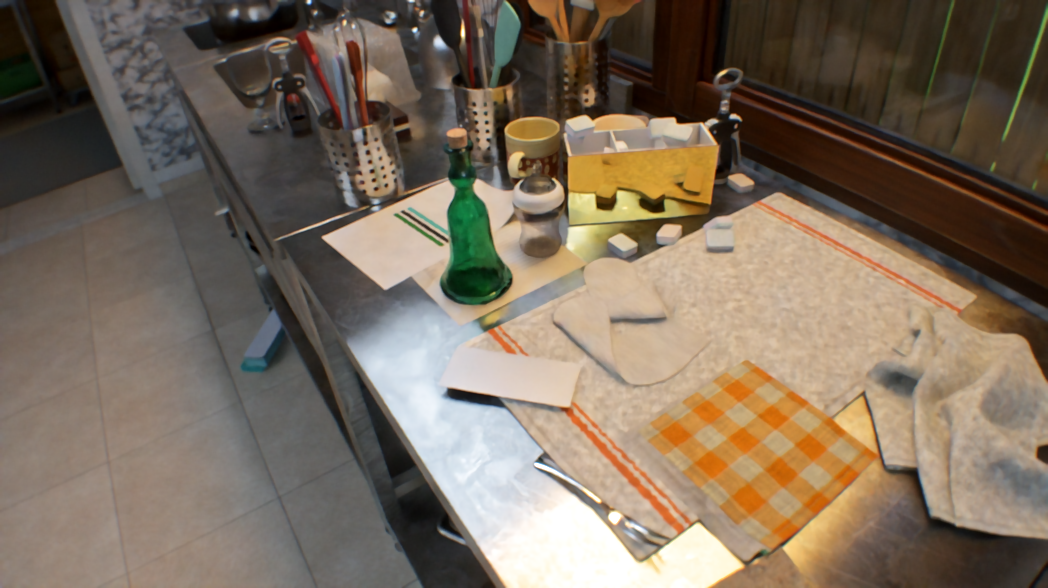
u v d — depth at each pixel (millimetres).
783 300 780
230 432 1829
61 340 2204
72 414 1909
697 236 900
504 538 555
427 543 1355
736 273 828
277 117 1274
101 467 1740
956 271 819
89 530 1574
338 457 1740
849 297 777
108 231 2807
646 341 732
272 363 2053
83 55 2647
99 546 1536
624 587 513
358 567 1481
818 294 785
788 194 985
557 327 764
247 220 1497
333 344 1071
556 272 857
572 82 1113
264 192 1089
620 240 885
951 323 700
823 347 711
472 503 584
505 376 693
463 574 1295
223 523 1587
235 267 2504
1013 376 591
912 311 713
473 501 586
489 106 1060
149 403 1936
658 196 925
